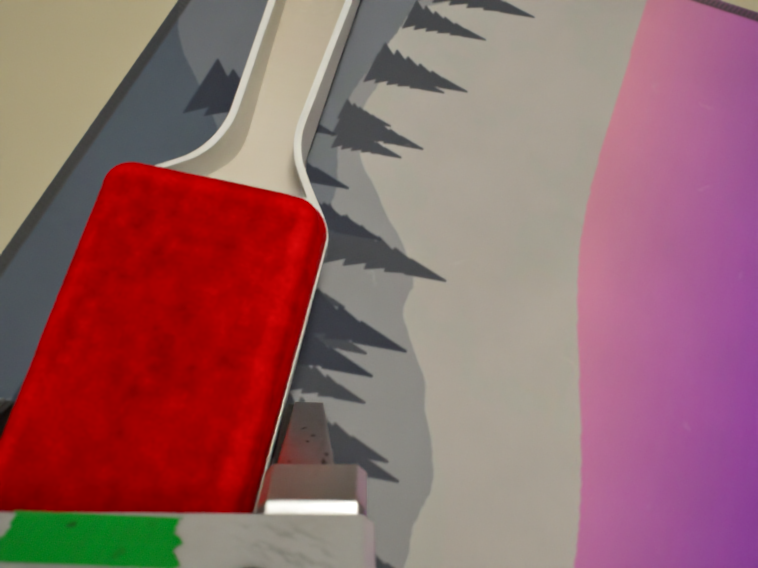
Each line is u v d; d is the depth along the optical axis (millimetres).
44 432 118
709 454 154
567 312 167
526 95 193
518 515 148
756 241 177
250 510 120
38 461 116
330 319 164
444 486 149
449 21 202
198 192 134
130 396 119
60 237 169
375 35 199
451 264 171
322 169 180
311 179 179
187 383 121
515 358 162
